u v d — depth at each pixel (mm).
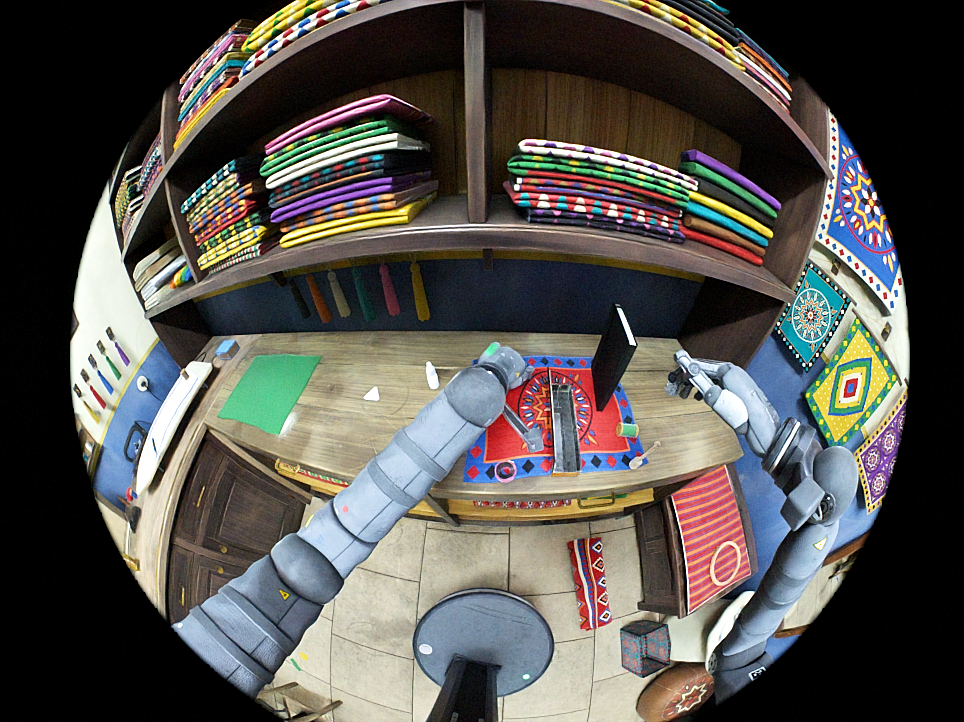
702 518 586
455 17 96
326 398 579
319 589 135
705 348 594
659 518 773
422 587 800
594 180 239
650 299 661
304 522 944
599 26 86
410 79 281
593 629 598
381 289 682
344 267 625
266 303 703
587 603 665
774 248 282
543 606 730
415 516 980
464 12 78
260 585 88
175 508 220
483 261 575
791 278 249
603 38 111
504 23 113
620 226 276
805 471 67
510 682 329
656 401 565
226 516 457
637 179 229
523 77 284
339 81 207
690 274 581
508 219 293
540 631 507
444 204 394
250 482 652
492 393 268
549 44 161
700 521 581
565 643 562
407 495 218
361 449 482
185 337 614
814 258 312
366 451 480
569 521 957
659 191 225
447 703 147
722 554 444
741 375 162
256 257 301
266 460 742
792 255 231
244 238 273
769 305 332
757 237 264
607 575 806
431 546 962
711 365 194
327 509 197
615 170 224
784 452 97
